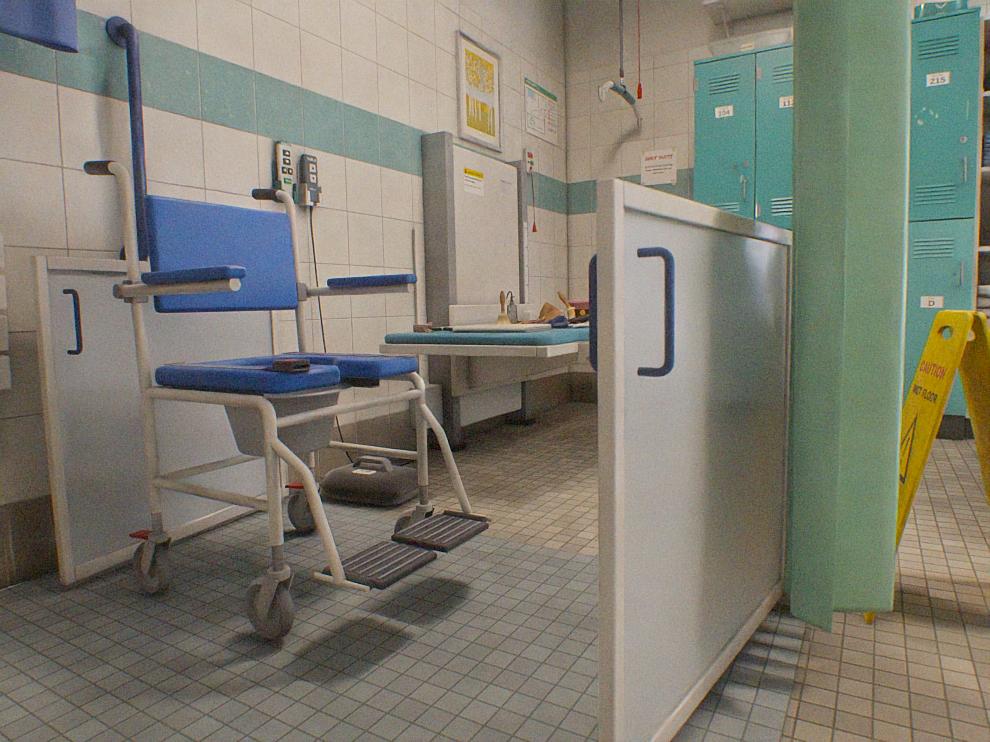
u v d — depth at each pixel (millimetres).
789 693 1027
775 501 1296
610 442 730
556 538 1766
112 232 1681
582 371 4188
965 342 1165
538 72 3738
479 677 1101
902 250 937
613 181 700
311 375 1247
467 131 3102
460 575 1528
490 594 1423
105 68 1646
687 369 904
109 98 1659
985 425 1270
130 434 1622
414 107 2760
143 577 1459
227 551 1708
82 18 1591
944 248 2739
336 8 2345
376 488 2054
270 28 2095
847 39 876
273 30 2105
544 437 3129
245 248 1581
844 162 889
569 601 1380
